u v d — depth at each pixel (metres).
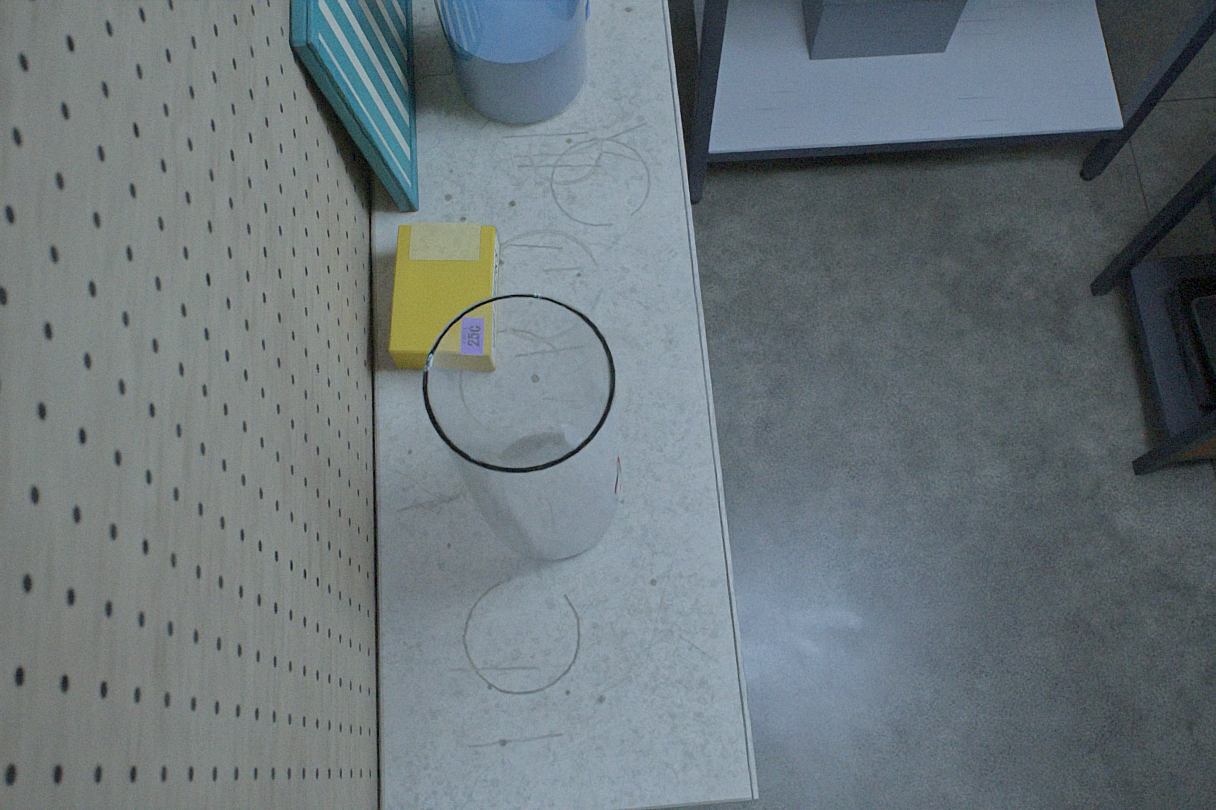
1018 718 2.201
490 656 0.745
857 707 2.207
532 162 0.862
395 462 0.786
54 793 0.316
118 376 0.380
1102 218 2.547
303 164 0.662
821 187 2.570
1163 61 2.185
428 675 0.741
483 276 0.793
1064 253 2.519
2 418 0.305
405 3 0.894
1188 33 2.091
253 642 0.499
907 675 2.226
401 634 0.749
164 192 0.437
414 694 0.737
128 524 0.379
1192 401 2.283
